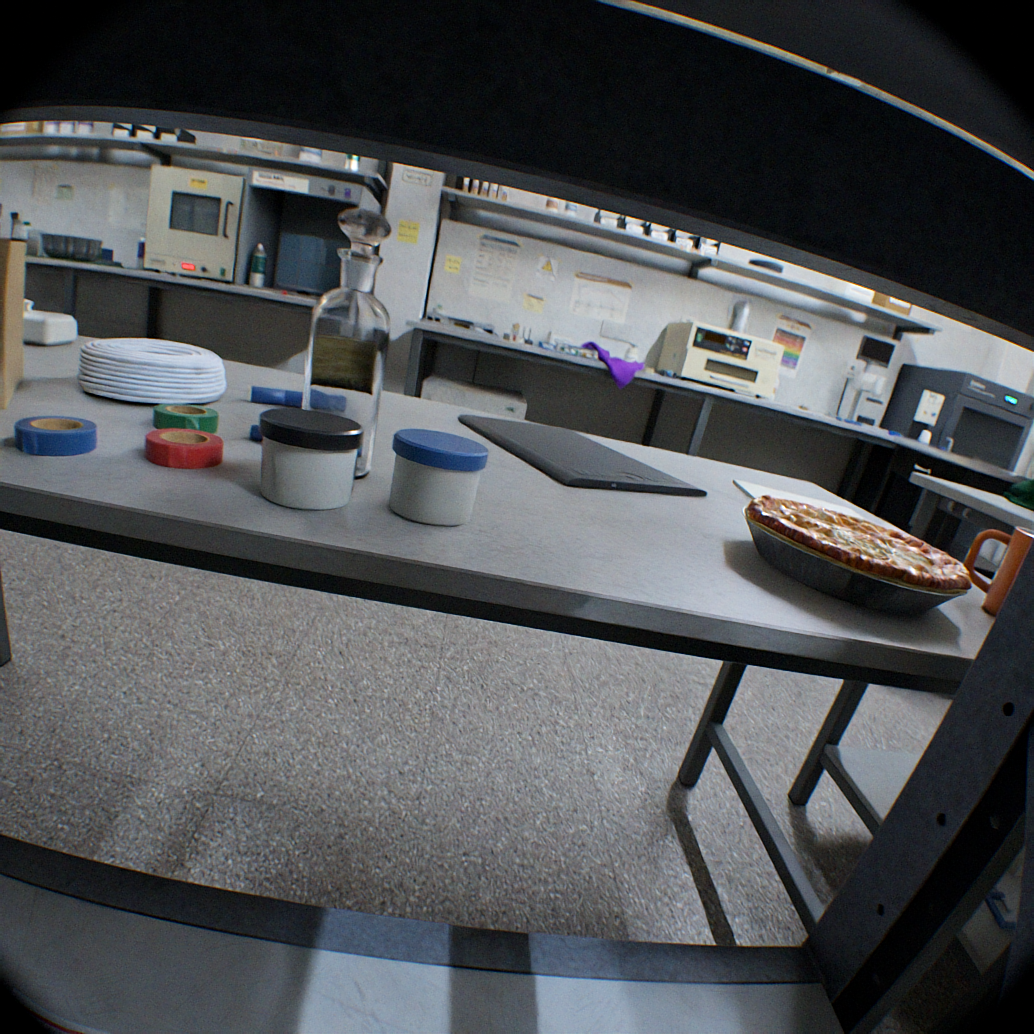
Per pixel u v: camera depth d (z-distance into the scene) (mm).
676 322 2869
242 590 1841
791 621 438
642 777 1414
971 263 195
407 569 396
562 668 1817
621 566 472
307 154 2520
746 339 2658
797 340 3054
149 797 1038
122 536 416
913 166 183
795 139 180
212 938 297
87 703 1217
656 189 185
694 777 1402
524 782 1316
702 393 2473
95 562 1785
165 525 379
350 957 308
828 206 188
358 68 169
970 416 3187
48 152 2623
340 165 2756
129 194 2674
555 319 2984
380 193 2757
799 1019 315
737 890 1132
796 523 565
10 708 1134
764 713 1812
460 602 444
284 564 391
